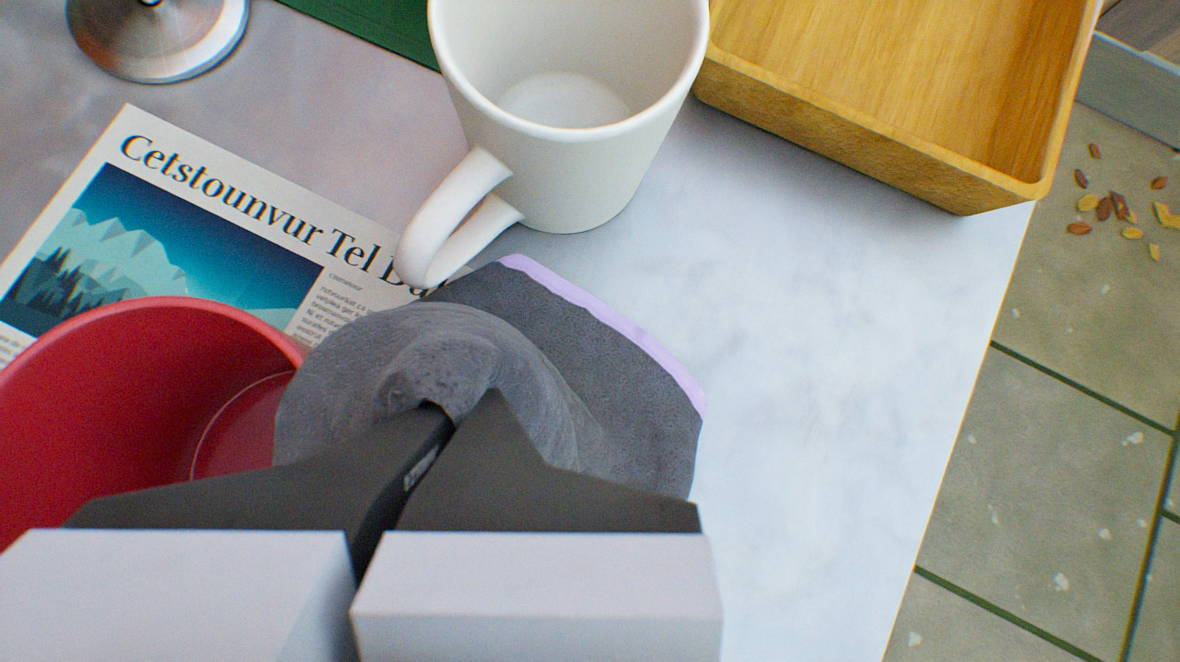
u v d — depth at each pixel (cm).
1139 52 120.7
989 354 119.6
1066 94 25.4
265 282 24.7
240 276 24.7
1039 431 116.9
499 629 6.3
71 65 26.1
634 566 6.8
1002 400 117.6
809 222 27.4
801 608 23.7
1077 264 125.8
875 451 25.3
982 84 29.2
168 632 6.1
